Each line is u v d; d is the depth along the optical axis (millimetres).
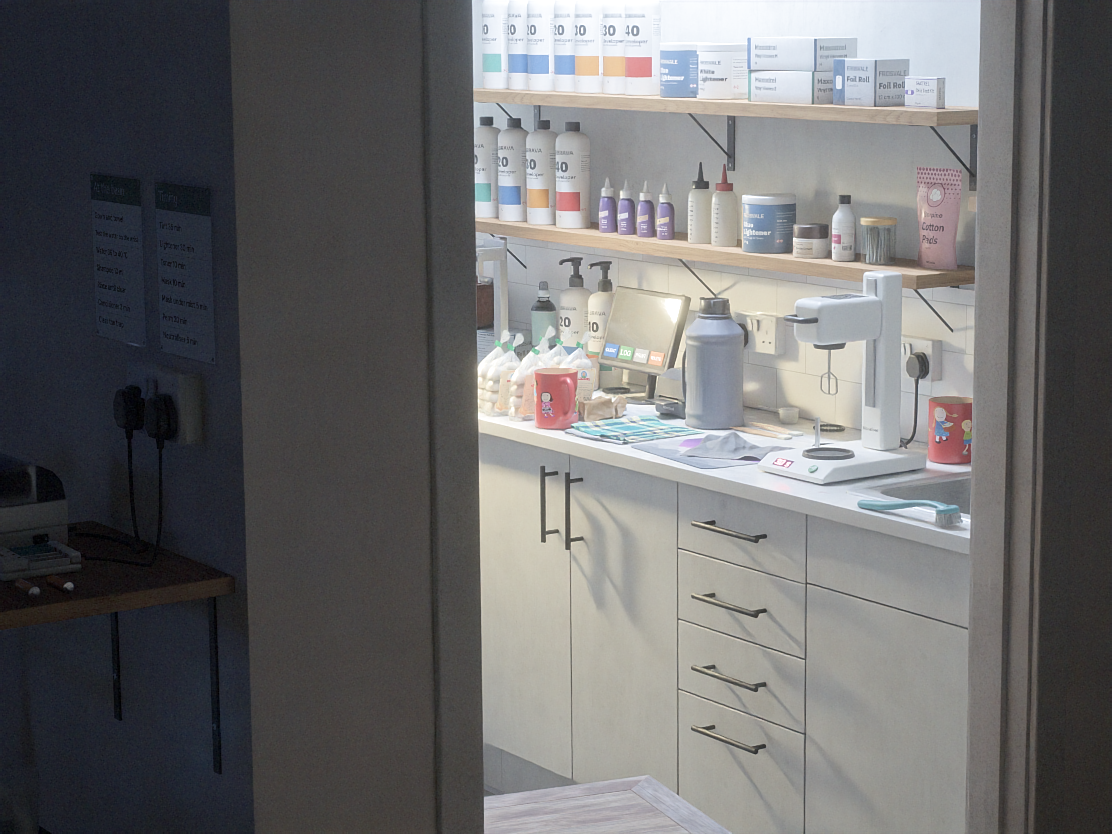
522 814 4105
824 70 5160
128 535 3246
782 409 5479
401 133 3027
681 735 5122
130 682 3299
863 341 4938
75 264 3306
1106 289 3762
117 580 2994
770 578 4828
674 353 5637
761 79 5288
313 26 2940
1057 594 3767
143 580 2993
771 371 5600
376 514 3080
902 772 4568
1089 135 3698
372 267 3029
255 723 3021
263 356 2961
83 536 3220
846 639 4659
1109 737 3900
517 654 5606
